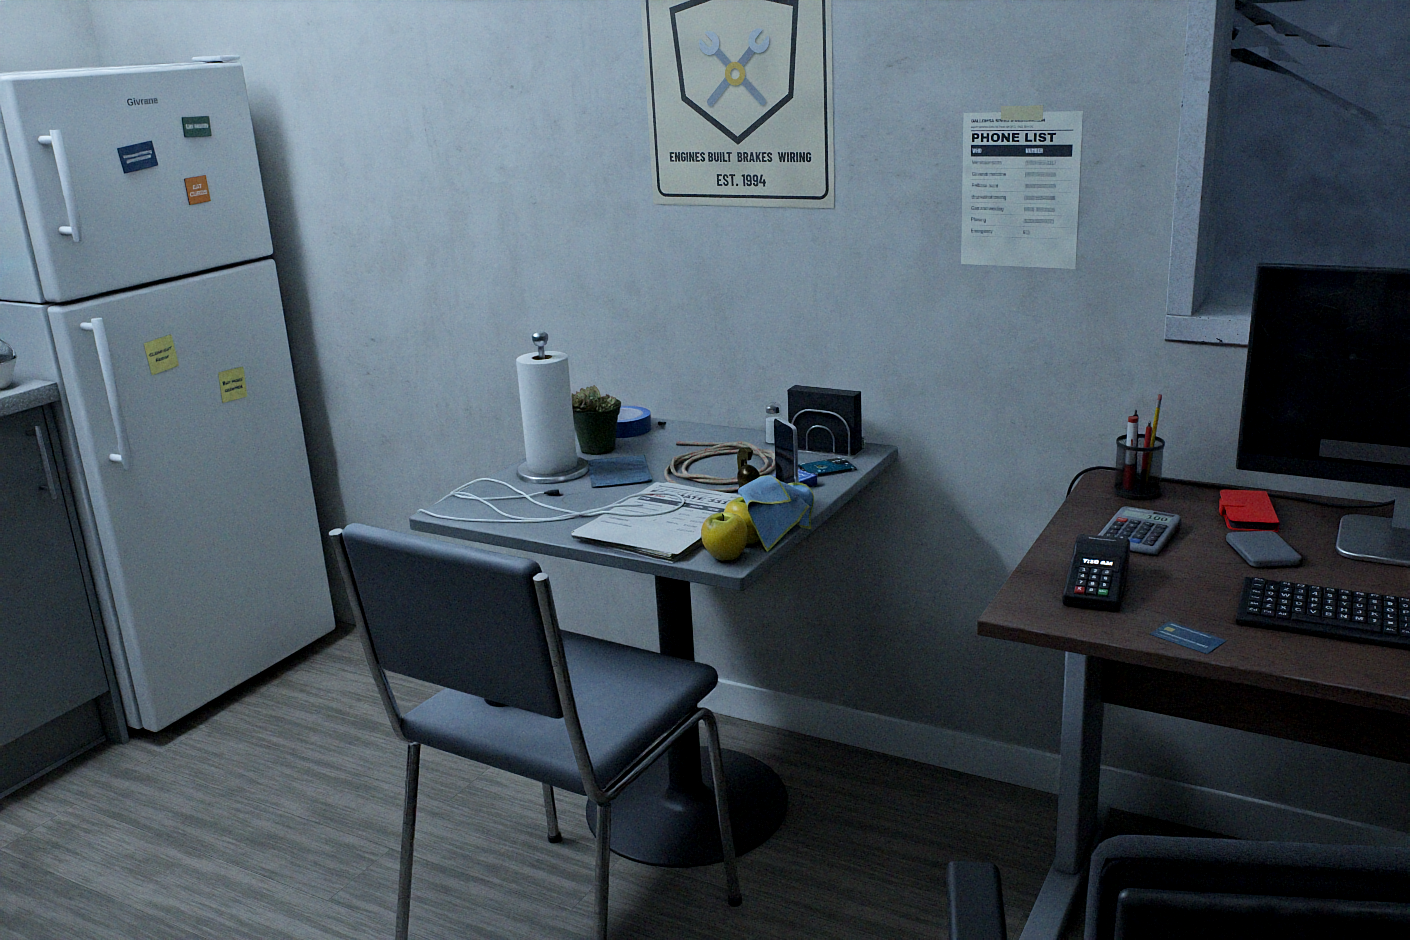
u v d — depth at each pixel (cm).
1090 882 94.5
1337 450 194.4
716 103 251.6
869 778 272.2
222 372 301.6
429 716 208.5
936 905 232.2
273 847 259.2
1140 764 252.9
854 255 247.9
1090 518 213.4
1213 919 89.4
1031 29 218.5
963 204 234.0
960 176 232.7
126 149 271.8
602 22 258.5
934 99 230.5
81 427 272.4
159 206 281.1
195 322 293.2
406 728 208.3
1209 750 244.8
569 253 280.8
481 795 273.3
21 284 266.6
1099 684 230.1
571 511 227.6
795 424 253.5
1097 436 235.7
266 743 298.3
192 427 295.9
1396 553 191.4
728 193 256.7
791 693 289.8
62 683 284.6
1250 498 213.5
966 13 222.9
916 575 264.0
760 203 253.9
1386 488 214.3
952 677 267.7
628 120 262.8
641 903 236.8
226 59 293.2
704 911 233.8
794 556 277.4
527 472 246.7
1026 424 241.8
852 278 249.6
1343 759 232.6
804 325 258.1
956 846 248.4
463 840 258.3
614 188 269.7
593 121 267.0
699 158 257.3
